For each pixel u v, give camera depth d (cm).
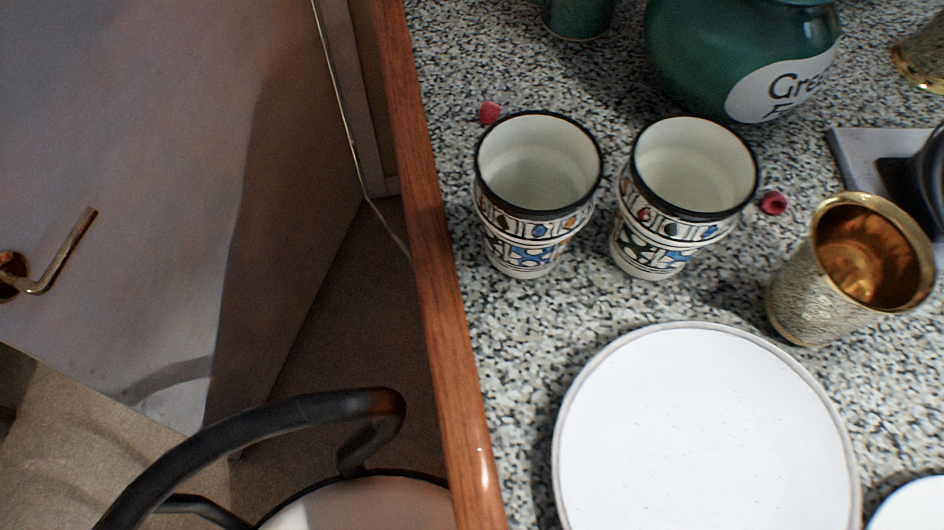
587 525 36.9
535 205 47.7
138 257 85.5
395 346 154.0
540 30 60.3
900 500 36.9
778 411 40.7
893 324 44.7
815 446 39.1
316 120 130.8
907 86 57.4
